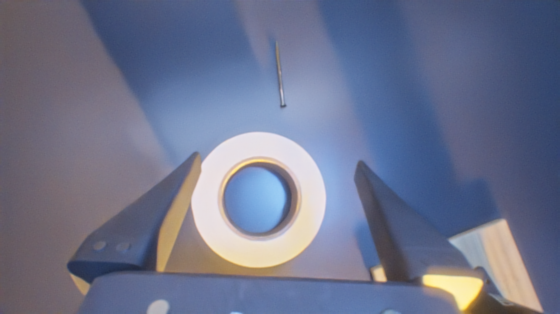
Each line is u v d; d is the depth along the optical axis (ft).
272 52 1.021
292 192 0.912
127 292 0.269
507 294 0.948
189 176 0.486
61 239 0.855
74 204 0.873
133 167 0.909
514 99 1.104
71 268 0.327
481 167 1.045
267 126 0.978
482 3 1.156
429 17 1.117
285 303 0.267
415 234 0.379
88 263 0.322
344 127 1.009
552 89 1.131
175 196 0.428
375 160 1.003
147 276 0.283
